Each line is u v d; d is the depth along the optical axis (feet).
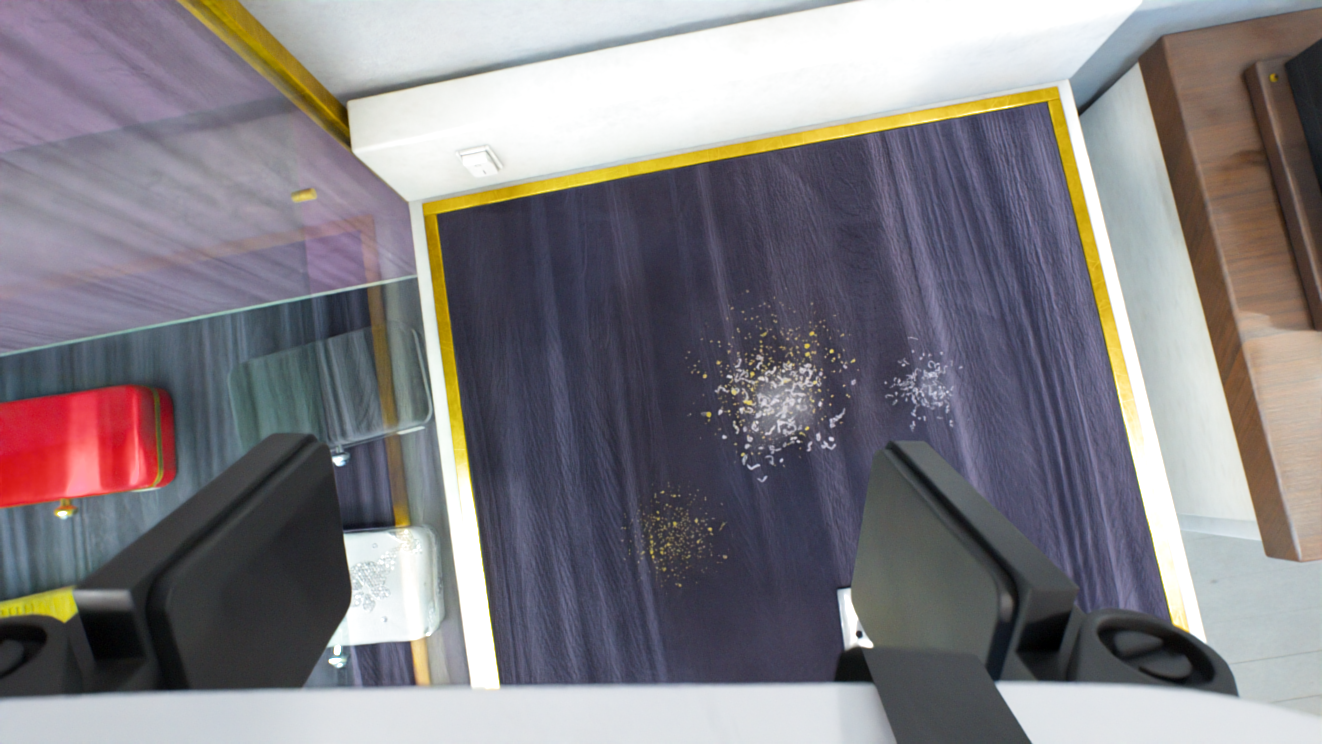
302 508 0.291
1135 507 1.395
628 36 1.334
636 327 1.498
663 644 1.431
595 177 1.535
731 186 1.515
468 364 1.515
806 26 1.281
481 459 1.493
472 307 1.527
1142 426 1.421
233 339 2.281
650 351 1.491
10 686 0.170
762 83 1.316
